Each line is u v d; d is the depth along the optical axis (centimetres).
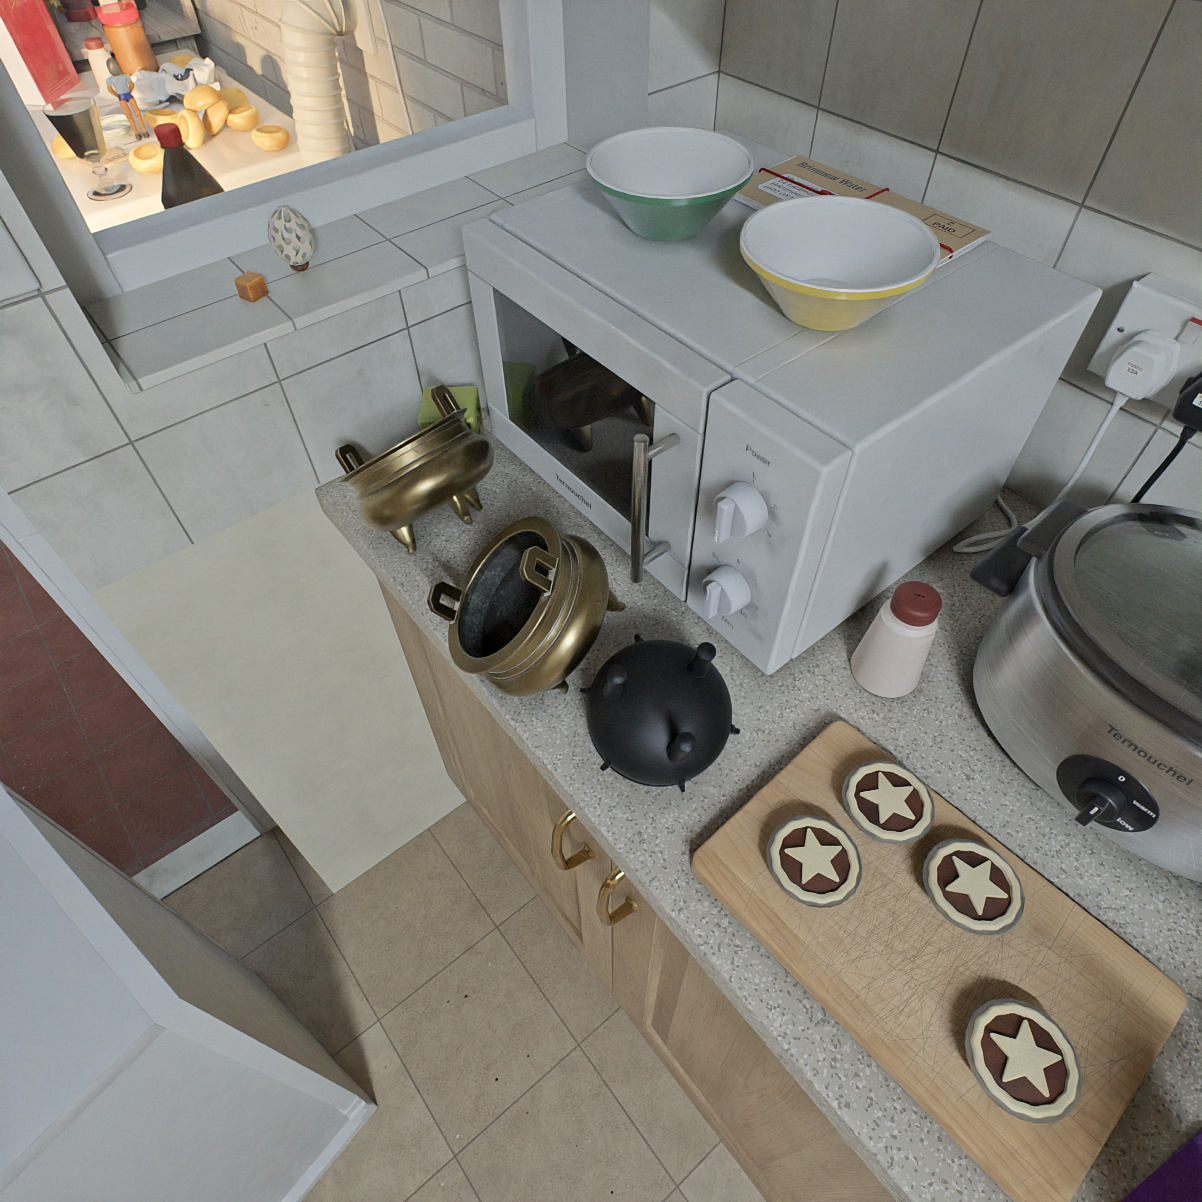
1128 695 53.0
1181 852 56.9
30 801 165.0
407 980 141.6
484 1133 126.9
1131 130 63.1
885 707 70.6
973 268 67.1
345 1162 124.9
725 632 73.0
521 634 62.7
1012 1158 48.3
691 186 73.7
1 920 74.8
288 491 88.7
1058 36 63.8
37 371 65.7
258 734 110.3
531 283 69.2
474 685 74.4
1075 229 69.9
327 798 130.6
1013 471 86.9
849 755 65.7
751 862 60.2
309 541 95.0
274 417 82.0
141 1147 80.6
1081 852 62.0
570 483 83.2
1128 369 66.6
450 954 144.2
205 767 136.8
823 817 62.3
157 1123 80.8
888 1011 53.5
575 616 63.8
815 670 73.2
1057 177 69.0
